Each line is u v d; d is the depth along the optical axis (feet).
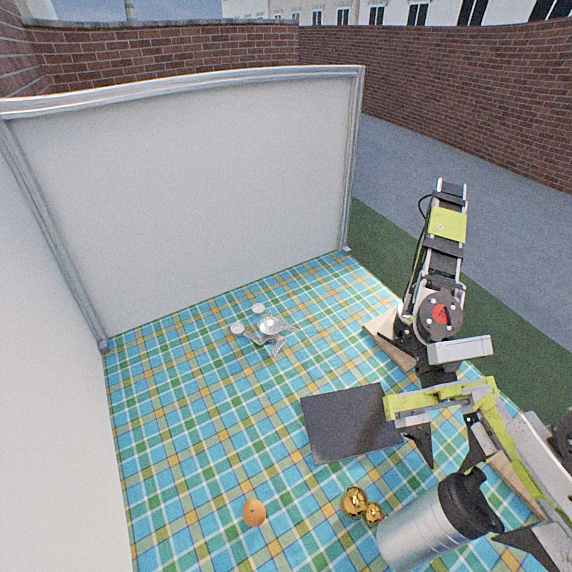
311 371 2.842
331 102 3.038
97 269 2.669
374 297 3.571
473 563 1.719
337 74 2.790
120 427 2.386
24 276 1.621
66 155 2.082
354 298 3.560
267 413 2.533
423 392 1.397
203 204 2.924
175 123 2.397
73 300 2.519
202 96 2.392
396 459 2.219
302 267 3.981
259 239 3.501
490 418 1.179
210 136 2.612
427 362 1.422
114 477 1.987
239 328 3.223
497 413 1.160
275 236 3.600
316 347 3.048
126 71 9.494
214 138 2.640
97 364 2.653
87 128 2.069
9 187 1.761
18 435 1.108
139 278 2.955
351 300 3.536
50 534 1.103
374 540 1.823
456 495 1.158
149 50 9.508
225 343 3.081
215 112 2.520
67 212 2.286
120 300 2.958
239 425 2.449
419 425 1.308
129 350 2.986
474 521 1.097
